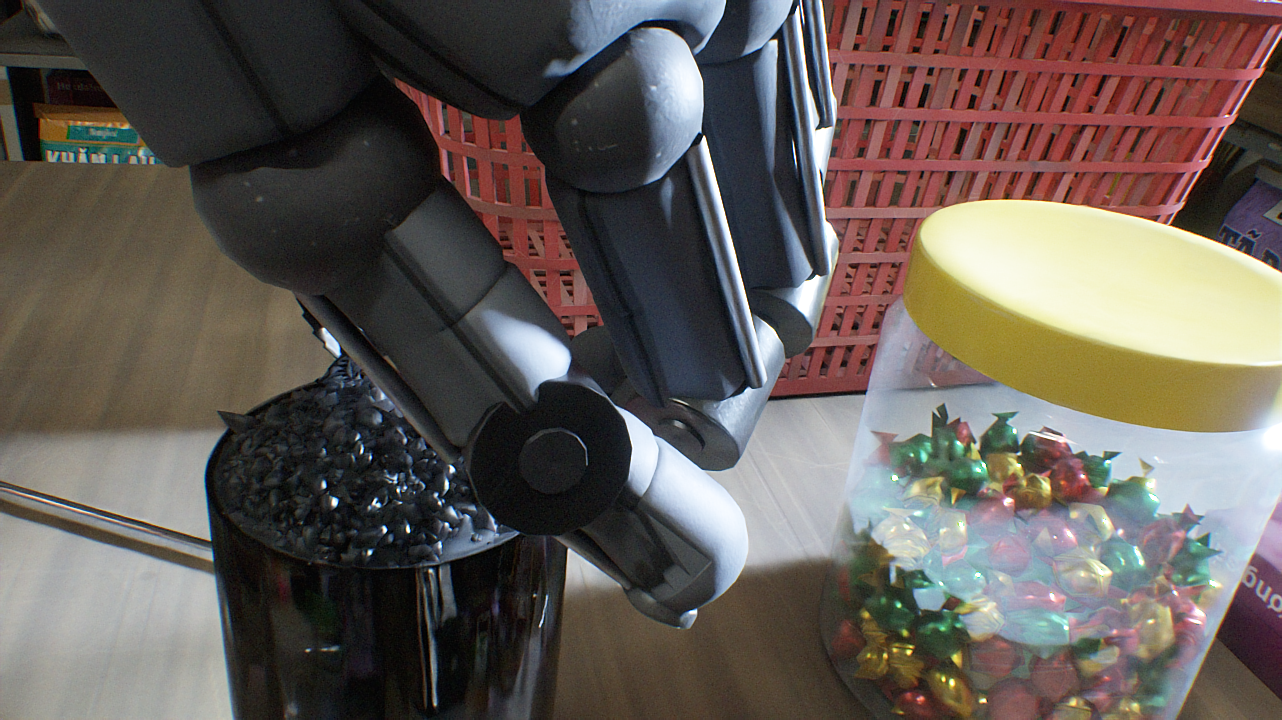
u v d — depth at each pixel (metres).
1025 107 0.458
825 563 0.411
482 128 0.400
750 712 0.339
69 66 1.437
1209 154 0.513
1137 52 0.587
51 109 1.547
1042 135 0.469
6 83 1.650
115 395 0.460
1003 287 0.284
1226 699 0.368
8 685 0.316
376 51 0.073
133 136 1.570
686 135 0.080
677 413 0.104
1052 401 0.269
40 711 0.309
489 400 0.086
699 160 0.082
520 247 0.429
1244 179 2.057
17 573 0.358
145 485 0.407
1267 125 1.533
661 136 0.077
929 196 0.471
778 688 0.349
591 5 0.072
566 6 0.071
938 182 0.468
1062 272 0.299
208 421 0.451
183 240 0.611
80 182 0.672
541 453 0.087
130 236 0.608
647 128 0.077
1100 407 0.264
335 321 0.086
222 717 0.314
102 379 0.471
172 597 0.356
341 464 0.181
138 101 0.072
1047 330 0.264
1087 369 0.261
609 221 0.084
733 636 0.369
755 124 0.097
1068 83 0.456
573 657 0.351
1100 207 0.504
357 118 0.076
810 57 0.117
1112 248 0.322
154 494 0.403
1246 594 0.382
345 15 0.071
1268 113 1.531
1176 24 2.011
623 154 0.077
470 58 0.072
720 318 0.097
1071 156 0.482
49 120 1.552
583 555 0.098
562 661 0.349
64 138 1.549
